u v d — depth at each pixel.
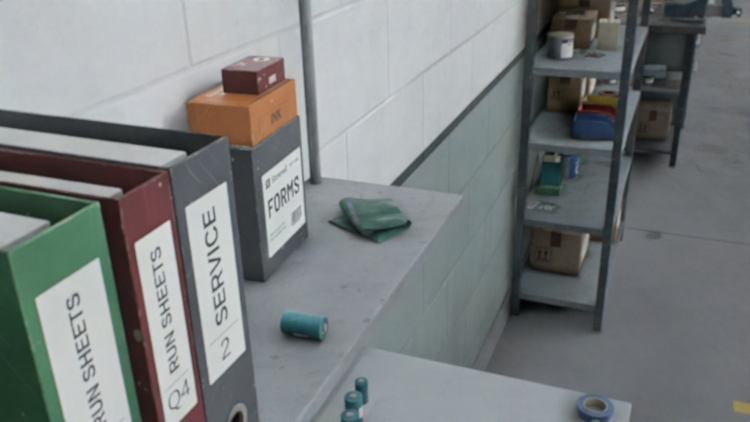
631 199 4.381
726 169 4.762
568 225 3.029
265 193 0.931
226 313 0.589
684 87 4.590
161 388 0.519
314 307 0.902
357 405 1.382
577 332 3.158
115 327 0.480
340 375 0.805
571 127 3.107
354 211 1.100
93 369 0.465
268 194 0.939
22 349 0.420
